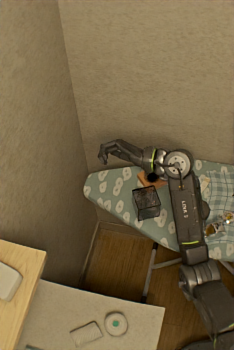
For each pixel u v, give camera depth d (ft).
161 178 2.694
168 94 3.465
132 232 6.438
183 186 2.393
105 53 3.217
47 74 2.976
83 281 5.847
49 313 3.073
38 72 2.781
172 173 2.382
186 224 2.421
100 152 2.612
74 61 3.393
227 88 3.183
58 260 4.286
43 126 3.125
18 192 2.827
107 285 5.878
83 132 4.346
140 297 5.707
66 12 2.894
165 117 3.758
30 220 3.182
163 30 2.835
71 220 4.609
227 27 2.619
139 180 3.780
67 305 3.125
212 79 3.146
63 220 4.245
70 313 3.072
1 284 1.885
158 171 2.441
